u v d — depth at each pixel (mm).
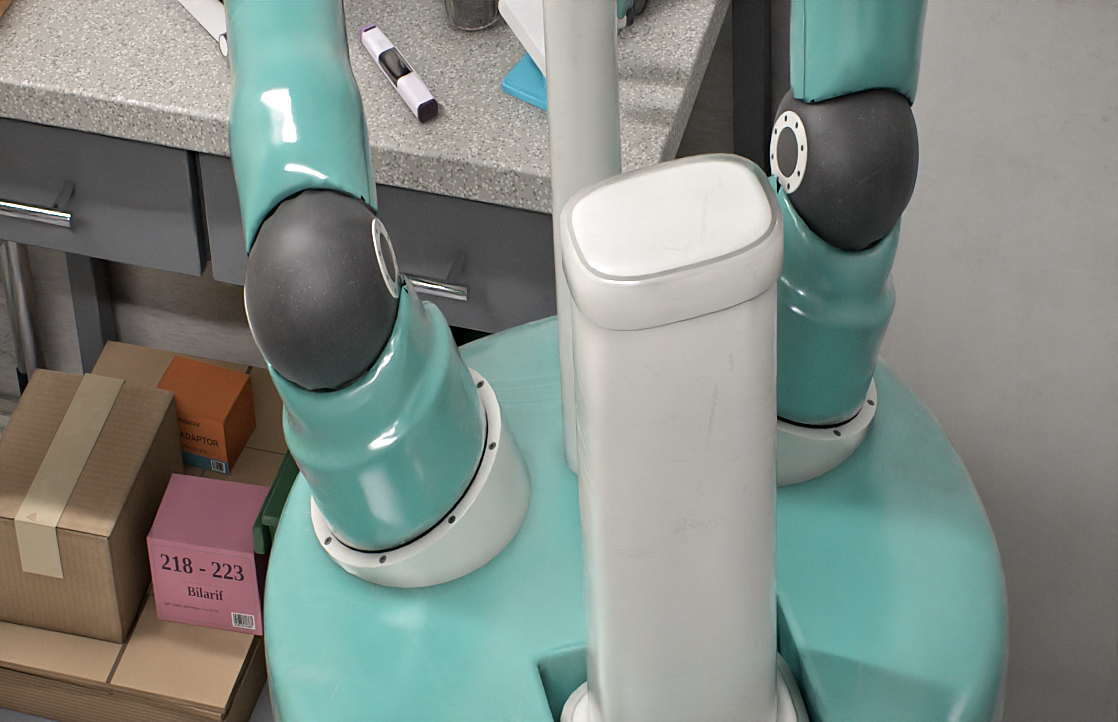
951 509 2053
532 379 2166
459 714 1938
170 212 2617
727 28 2977
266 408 3285
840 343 2034
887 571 2009
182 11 2626
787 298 2024
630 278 1708
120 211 2635
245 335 3391
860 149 1988
